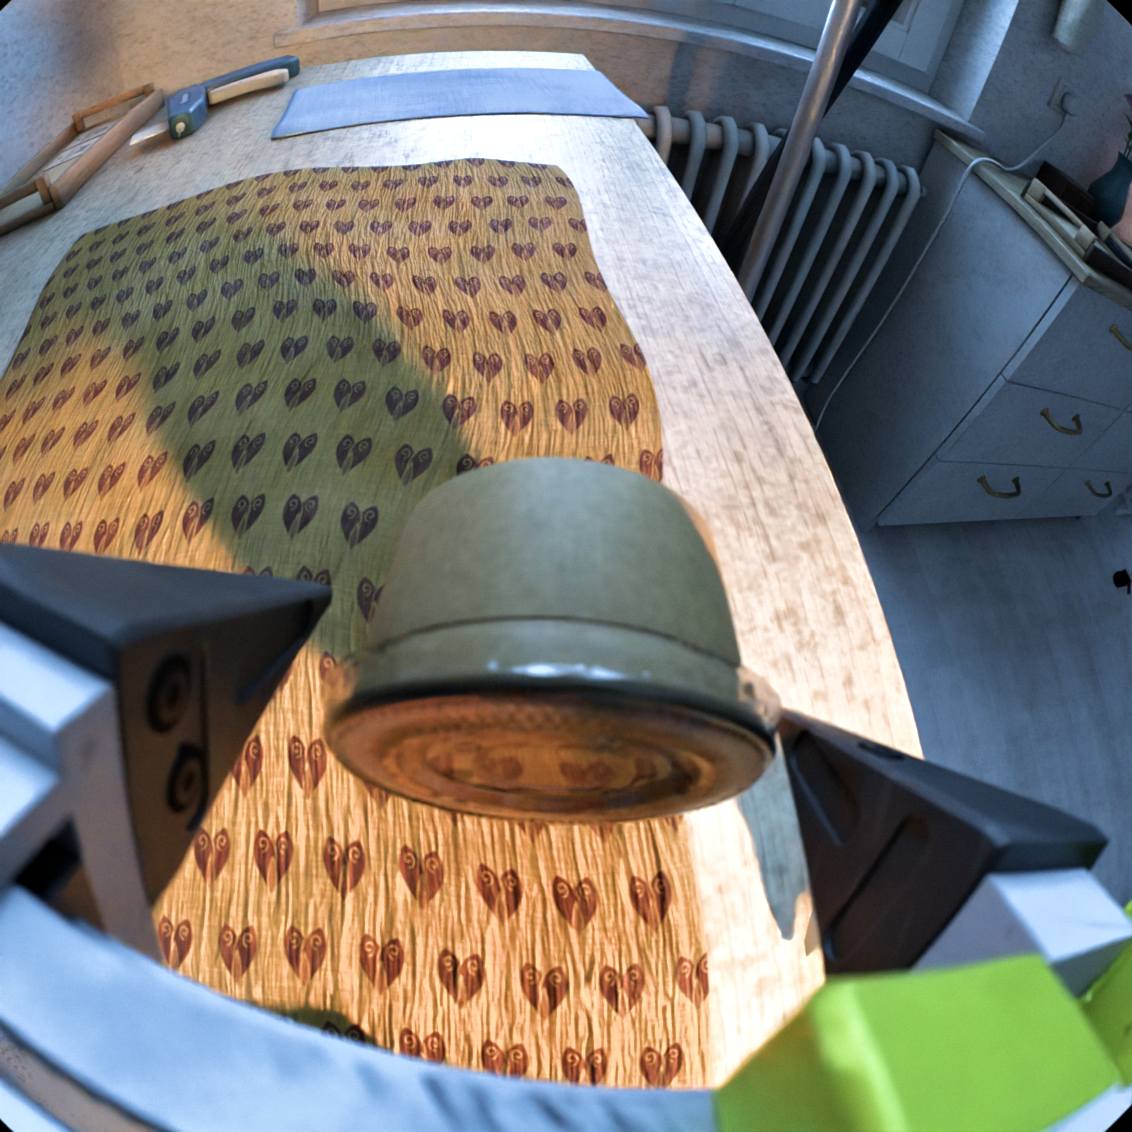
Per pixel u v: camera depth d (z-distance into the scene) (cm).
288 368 20.4
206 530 16.9
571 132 33.2
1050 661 107.5
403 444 19.1
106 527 16.5
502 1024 11.5
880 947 5.3
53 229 26.4
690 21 61.0
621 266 25.2
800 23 61.6
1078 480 103.8
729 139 65.8
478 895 13.2
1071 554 124.4
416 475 18.6
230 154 30.3
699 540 9.8
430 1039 11.1
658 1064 11.2
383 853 13.4
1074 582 119.9
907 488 100.5
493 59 42.8
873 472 110.6
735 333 23.8
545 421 20.1
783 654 17.1
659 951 12.8
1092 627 113.8
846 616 17.9
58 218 27.2
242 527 17.1
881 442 106.7
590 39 59.2
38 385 19.3
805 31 64.2
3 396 18.8
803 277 89.0
